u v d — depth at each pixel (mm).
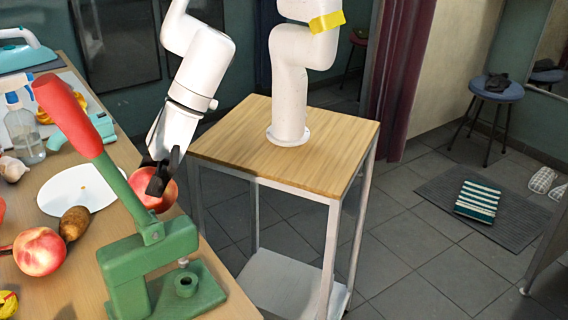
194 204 1276
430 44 2369
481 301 1839
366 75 2201
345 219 2255
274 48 1077
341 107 3275
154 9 2499
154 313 732
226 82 3015
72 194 1007
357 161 1139
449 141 2901
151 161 851
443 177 2553
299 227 2202
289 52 1057
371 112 2197
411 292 1874
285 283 1594
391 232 2179
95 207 968
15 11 2118
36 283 802
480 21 2542
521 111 2714
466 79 2753
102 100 2571
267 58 2886
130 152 1166
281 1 1019
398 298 1848
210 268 835
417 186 2492
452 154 2772
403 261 2024
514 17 2579
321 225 2216
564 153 2574
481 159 2727
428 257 2042
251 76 3114
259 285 1585
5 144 1171
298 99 1139
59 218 948
